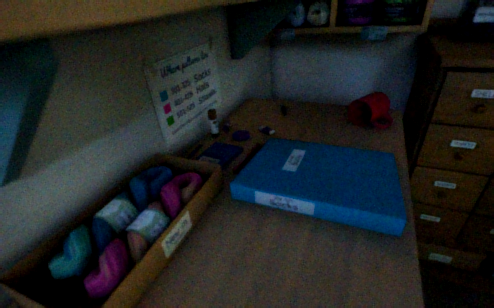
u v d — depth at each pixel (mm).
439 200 839
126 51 505
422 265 1078
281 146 679
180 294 376
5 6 125
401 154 637
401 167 593
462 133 712
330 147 666
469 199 799
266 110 928
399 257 402
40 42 178
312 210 475
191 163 577
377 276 378
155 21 558
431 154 774
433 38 852
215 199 544
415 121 865
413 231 441
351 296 357
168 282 393
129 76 521
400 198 462
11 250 384
